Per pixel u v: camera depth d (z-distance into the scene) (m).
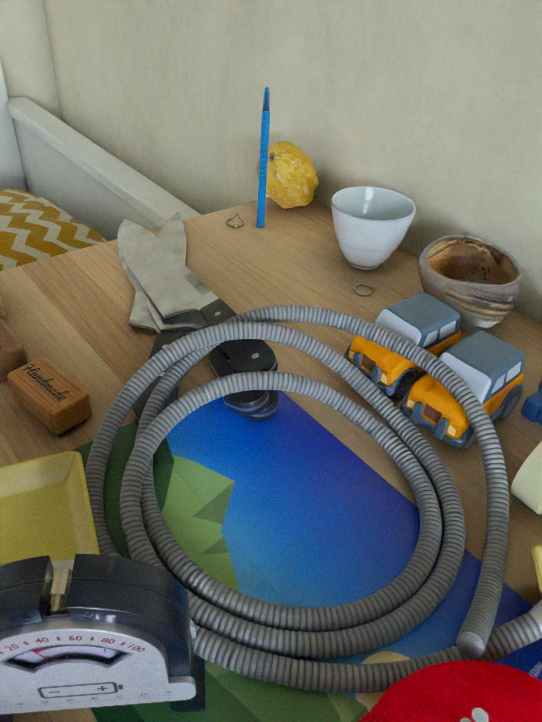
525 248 0.525
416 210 0.604
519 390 0.433
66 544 0.328
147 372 0.393
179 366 0.404
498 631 0.283
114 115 1.053
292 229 0.654
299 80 0.666
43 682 0.231
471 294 0.467
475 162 0.532
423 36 0.527
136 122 0.999
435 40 0.519
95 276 0.556
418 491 0.365
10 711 0.245
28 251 0.783
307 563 0.333
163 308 0.488
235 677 0.283
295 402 0.437
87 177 0.968
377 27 0.561
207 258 0.594
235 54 0.736
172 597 0.229
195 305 0.477
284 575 0.326
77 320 0.501
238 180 0.829
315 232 0.651
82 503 0.336
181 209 0.804
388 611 0.305
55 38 1.129
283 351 0.483
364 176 0.643
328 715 0.272
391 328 0.441
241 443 0.401
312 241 0.634
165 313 0.480
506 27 0.468
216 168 0.861
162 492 0.366
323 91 0.644
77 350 0.470
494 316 0.485
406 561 0.337
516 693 0.244
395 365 0.425
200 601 0.299
